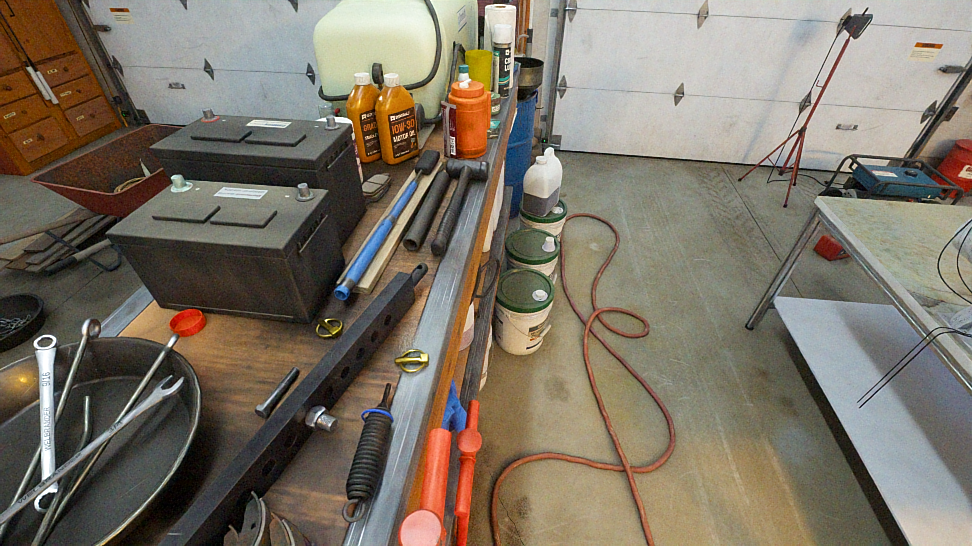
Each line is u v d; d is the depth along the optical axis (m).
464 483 0.767
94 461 0.504
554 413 1.986
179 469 0.514
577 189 3.584
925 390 1.822
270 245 0.616
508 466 1.770
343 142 0.837
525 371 2.165
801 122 3.656
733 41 3.335
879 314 2.174
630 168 3.894
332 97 1.289
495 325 2.257
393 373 0.651
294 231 0.645
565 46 3.526
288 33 3.747
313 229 0.695
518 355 2.242
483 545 1.566
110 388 0.600
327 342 0.696
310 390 0.553
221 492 0.454
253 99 4.201
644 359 2.232
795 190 3.635
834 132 3.670
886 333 2.074
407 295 0.736
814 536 1.595
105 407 0.578
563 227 3.151
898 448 1.619
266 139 0.778
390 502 0.510
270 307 0.706
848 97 3.475
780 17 3.187
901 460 1.582
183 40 3.904
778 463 1.812
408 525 0.355
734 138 3.825
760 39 3.300
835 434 1.916
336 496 0.514
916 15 3.054
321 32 1.199
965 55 3.166
